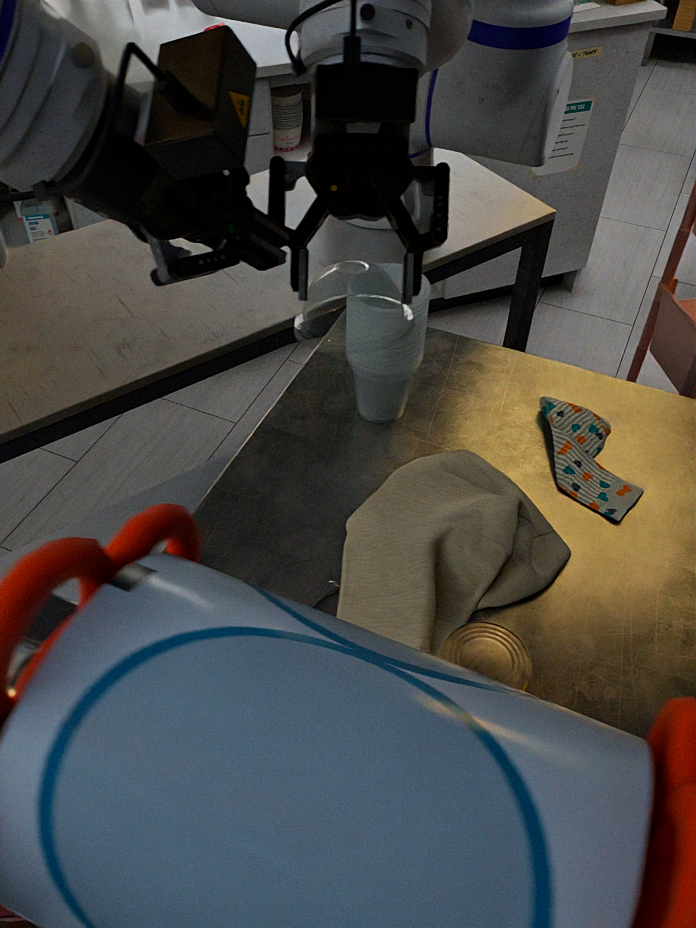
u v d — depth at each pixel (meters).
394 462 1.012
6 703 0.184
